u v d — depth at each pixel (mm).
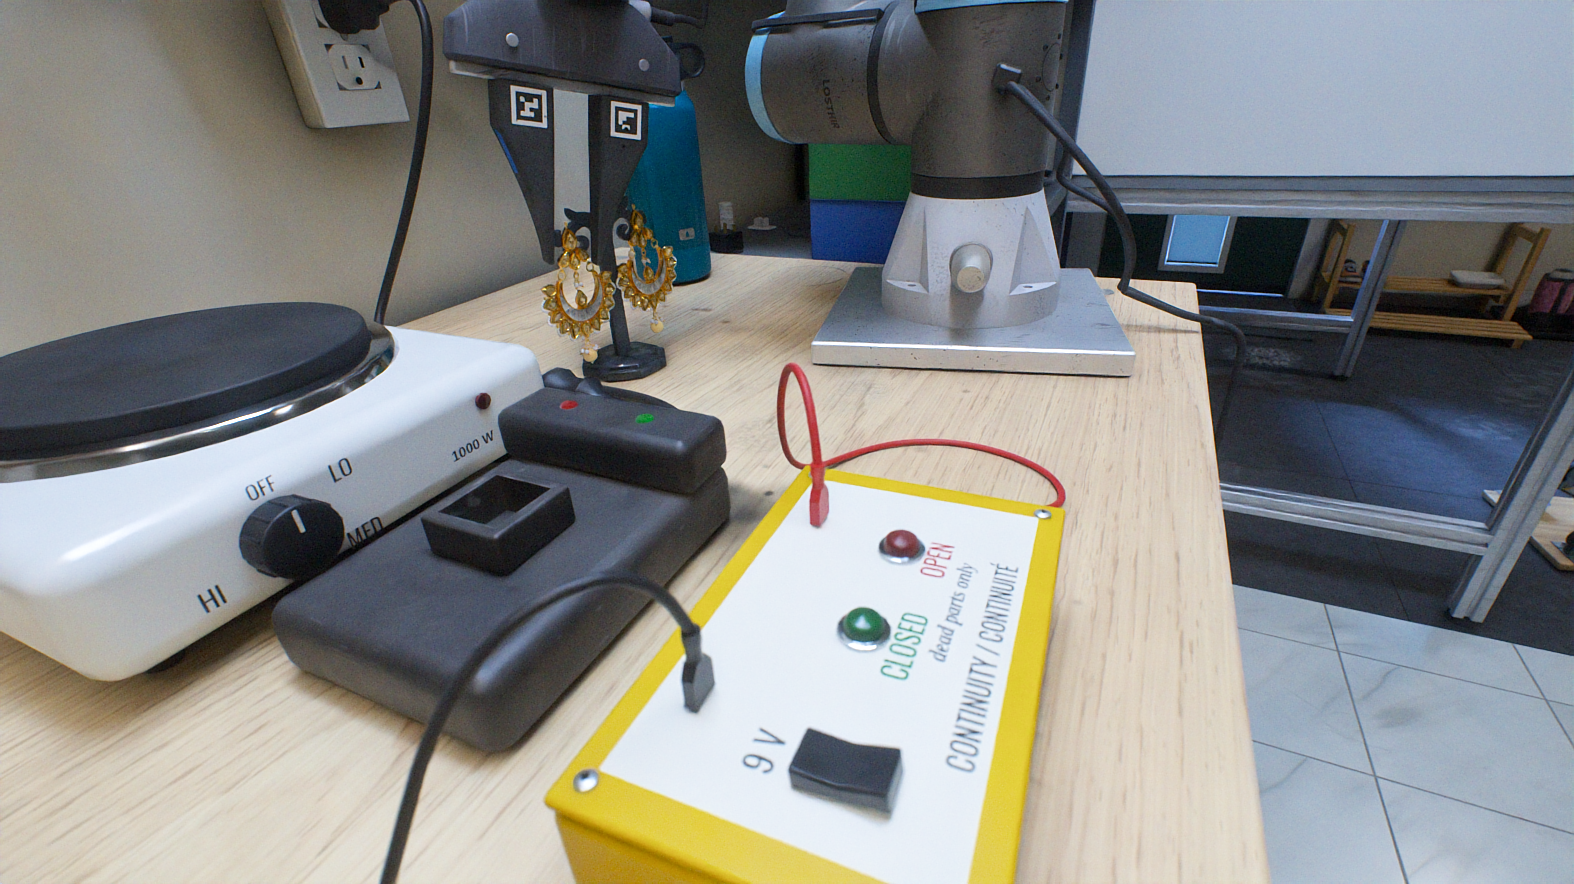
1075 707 213
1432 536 1417
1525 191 1127
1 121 386
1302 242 3270
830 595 200
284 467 252
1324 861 1057
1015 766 149
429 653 205
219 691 236
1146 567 270
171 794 202
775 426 391
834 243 785
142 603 218
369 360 317
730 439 380
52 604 203
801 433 382
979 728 158
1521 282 2801
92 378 283
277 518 237
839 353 460
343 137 545
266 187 503
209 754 214
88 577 206
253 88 487
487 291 689
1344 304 3261
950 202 455
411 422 292
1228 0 1170
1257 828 179
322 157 533
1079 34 1240
